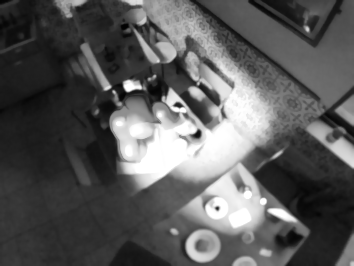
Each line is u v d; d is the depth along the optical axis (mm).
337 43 866
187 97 1756
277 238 655
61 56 2310
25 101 1720
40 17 1886
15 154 1213
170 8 2188
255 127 1660
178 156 1088
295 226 654
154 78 1511
